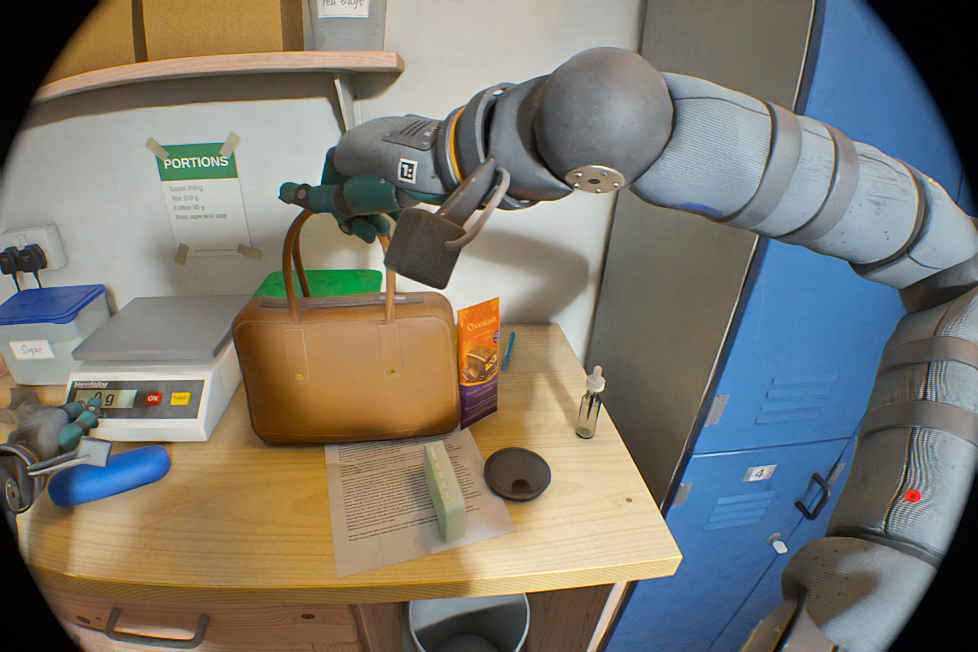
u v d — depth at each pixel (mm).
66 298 687
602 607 627
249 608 497
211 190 765
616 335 859
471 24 686
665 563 491
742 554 773
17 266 723
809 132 183
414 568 470
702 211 208
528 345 893
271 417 580
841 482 702
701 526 704
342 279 789
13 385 684
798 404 583
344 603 462
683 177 185
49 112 647
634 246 774
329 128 742
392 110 740
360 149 267
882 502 162
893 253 206
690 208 208
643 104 169
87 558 433
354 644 561
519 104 213
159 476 530
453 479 500
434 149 250
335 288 754
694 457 612
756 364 538
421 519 526
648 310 729
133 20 510
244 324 522
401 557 480
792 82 397
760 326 509
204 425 596
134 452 533
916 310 236
